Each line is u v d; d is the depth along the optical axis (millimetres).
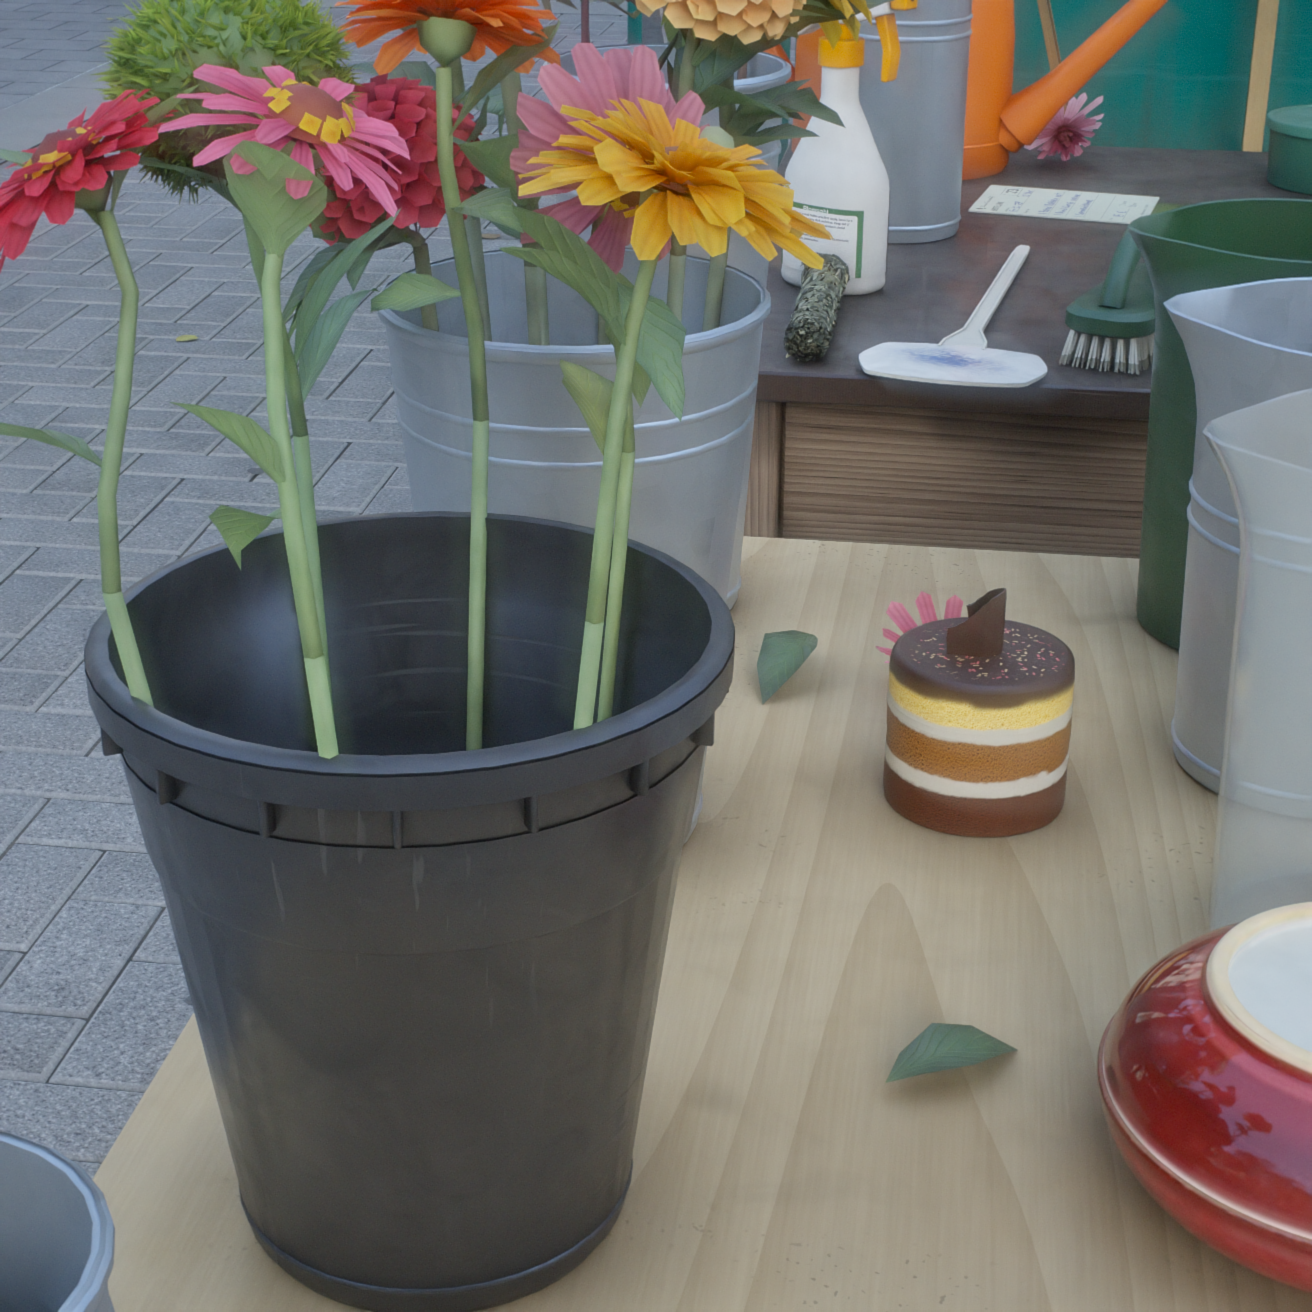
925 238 1810
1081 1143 821
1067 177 2040
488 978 661
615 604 759
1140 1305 741
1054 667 1021
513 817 632
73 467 3710
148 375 4178
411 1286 723
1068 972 927
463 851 632
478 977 660
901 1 1569
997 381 1447
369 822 624
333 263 744
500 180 830
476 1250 718
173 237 5153
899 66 1750
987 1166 808
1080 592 1300
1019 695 1003
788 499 1571
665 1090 850
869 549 1361
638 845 670
